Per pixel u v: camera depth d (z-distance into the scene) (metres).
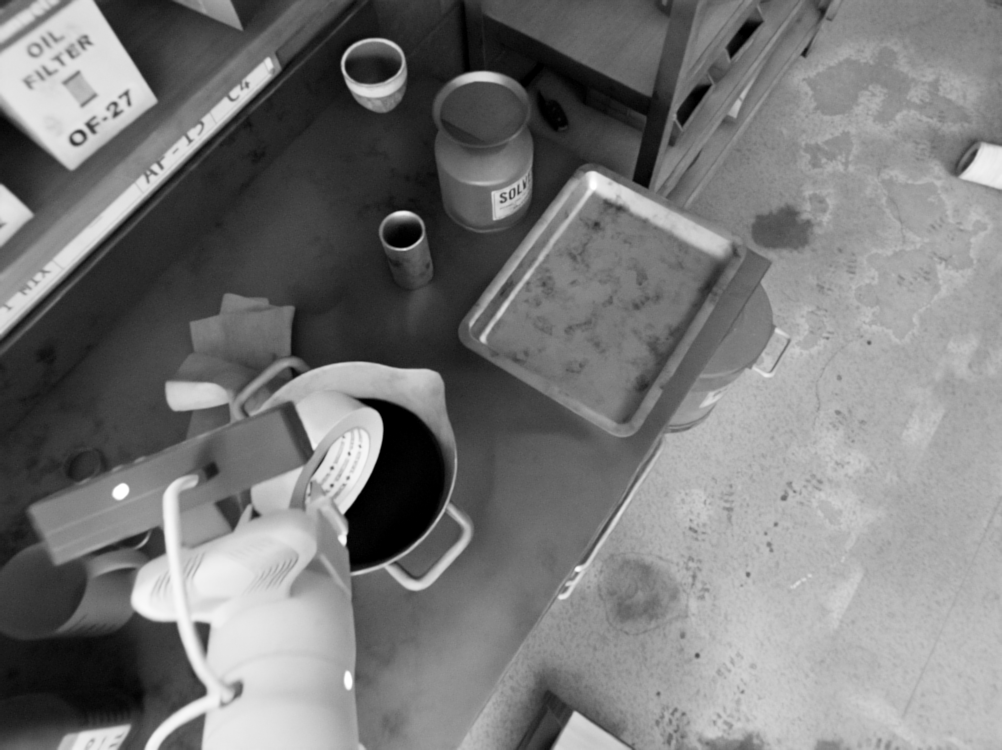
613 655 1.597
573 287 0.936
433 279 0.946
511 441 0.864
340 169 1.012
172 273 0.952
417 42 1.198
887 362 1.852
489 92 0.853
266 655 0.339
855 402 1.812
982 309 1.906
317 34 0.983
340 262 0.956
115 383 0.895
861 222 2.009
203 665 0.291
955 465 1.751
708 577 1.658
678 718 1.549
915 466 1.750
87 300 0.865
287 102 0.972
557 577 0.805
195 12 0.582
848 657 1.592
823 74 2.206
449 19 1.230
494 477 0.848
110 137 0.535
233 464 0.329
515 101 0.850
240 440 0.328
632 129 1.533
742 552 1.678
